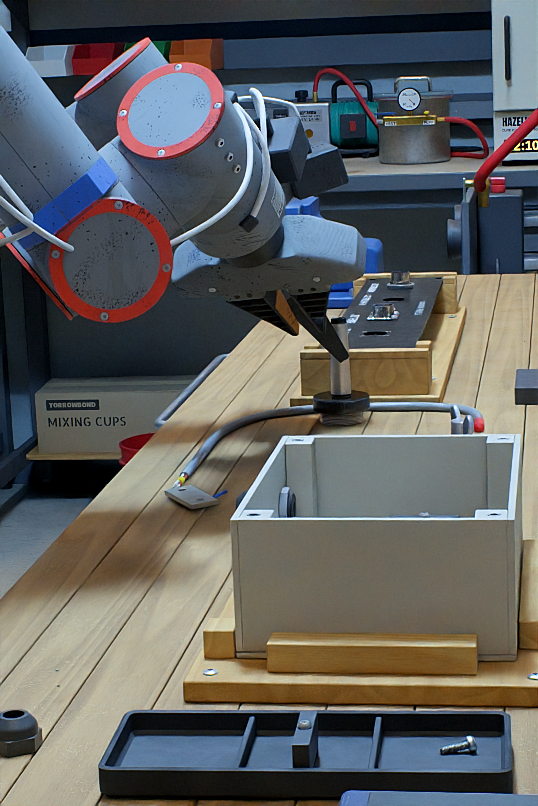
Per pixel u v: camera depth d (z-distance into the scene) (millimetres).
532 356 1911
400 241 4940
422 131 4367
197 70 1300
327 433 1598
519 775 869
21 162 1168
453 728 910
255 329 2149
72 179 1178
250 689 973
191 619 1116
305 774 846
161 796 858
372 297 2023
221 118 1279
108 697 992
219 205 1330
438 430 1592
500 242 2983
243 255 1410
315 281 1445
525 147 4196
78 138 1190
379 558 984
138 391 4831
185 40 4838
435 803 673
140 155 1283
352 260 1428
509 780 838
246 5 4874
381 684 962
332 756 890
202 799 857
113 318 1192
